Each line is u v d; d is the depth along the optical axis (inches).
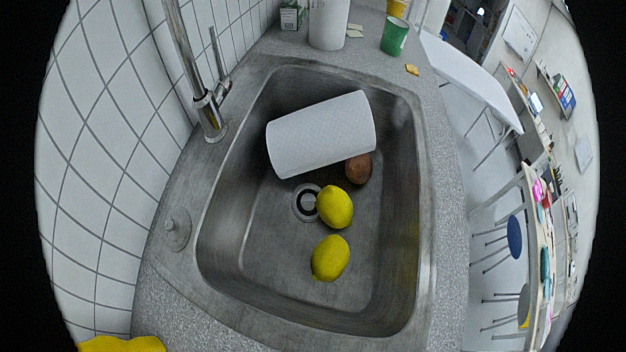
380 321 9.83
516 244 24.59
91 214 3.41
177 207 9.29
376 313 11.23
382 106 17.16
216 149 11.66
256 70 15.82
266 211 16.94
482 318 30.38
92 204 3.54
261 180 18.05
